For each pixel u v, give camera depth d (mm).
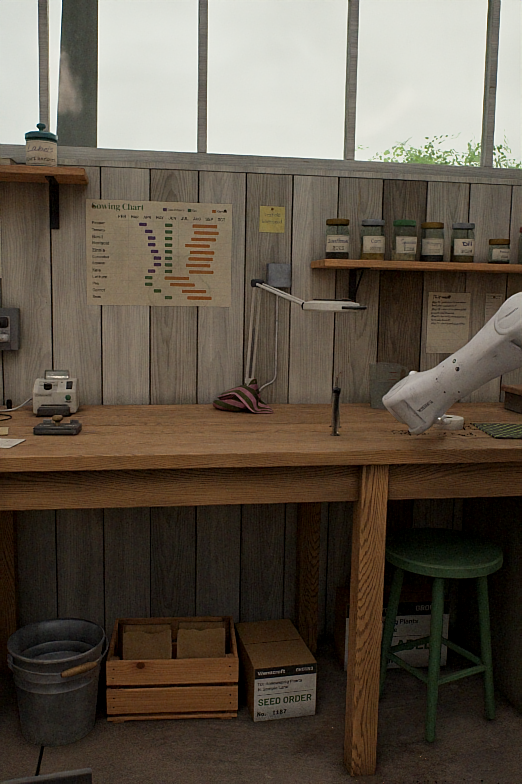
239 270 2190
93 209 2099
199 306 2185
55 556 2211
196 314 2186
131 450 1546
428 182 2248
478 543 1938
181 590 2288
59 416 1711
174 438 1684
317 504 2218
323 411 2108
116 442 1628
